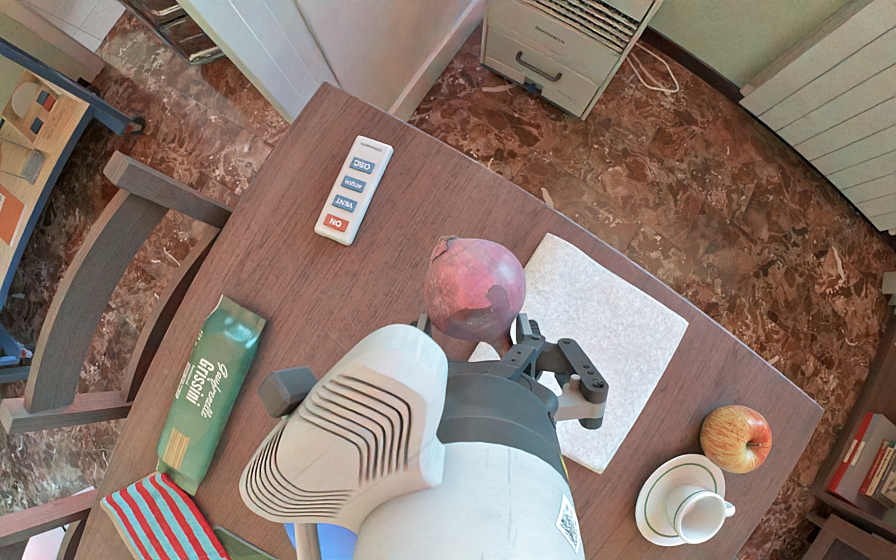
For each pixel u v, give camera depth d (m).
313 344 0.441
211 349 0.408
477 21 1.180
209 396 0.407
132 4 0.880
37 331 1.272
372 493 0.114
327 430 0.106
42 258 1.282
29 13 0.893
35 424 0.380
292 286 0.445
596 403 0.190
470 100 1.204
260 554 0.433
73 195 1.282
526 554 0.090
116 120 1.147
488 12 0.891
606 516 0.415
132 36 1.299
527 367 0.225
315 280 0.444
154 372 0.452
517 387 0.161
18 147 0.986
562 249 0.411
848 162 0.880
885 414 0.999
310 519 0.122
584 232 0.430
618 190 1.169
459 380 0.161
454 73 1.211
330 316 0.441
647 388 0.414
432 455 0.116
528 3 0.800
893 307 1.084
